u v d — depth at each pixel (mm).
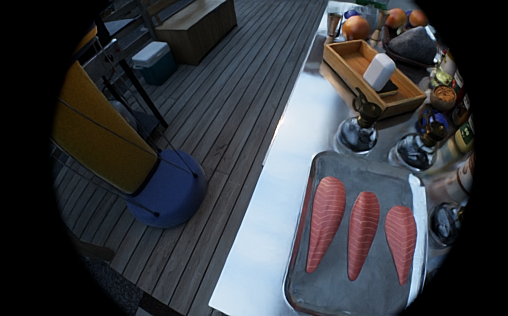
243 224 347
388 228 315
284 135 454
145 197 1122
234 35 2572
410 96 479
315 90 536
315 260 296
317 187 373
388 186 363
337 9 877
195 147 1536
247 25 2734
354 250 297
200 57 2185
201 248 1114
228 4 2366
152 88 2019
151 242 1141
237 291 287
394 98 491
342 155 392
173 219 1102
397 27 701
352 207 347
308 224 335
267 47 2324
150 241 1145
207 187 1335
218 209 1244
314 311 255
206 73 2092
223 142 1545
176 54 2141
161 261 1077
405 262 276
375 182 370
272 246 324
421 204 328
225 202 1267
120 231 1182
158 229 1186
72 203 1302
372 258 296
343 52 613
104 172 880
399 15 662
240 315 268
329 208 334
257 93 1850
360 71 561
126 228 1193
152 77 1936
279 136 454
